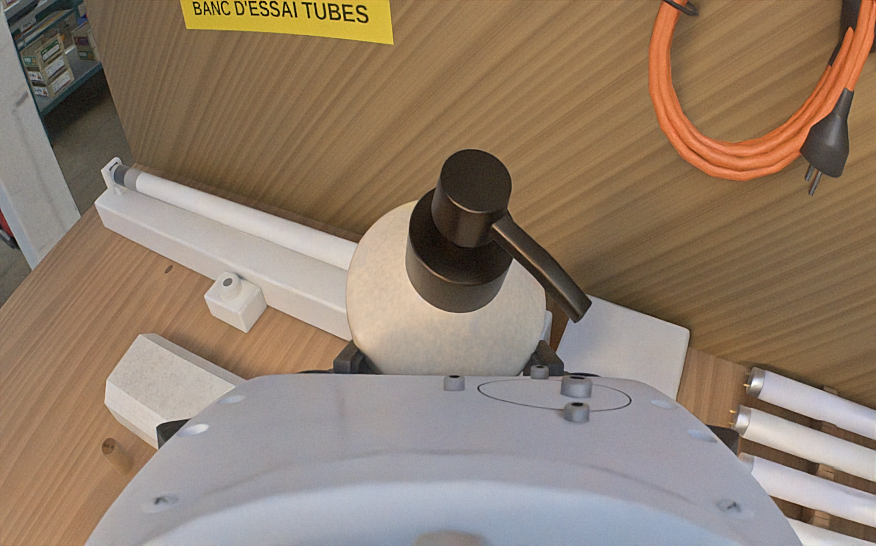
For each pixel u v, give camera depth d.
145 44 0.655
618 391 0.110
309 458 0.069
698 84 0.385
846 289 0.411
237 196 0.764
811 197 0.385
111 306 0.643
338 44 0.523
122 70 0.716
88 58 2.990
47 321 0.634
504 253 0.160
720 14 0.342
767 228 0.425
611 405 0.097
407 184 0.600
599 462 0.069
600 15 0.390
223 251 0.622
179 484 0.062
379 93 0.539
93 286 0.670
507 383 0.115
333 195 0.667
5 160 0.957
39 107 2.687
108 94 3.179
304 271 0.592
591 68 0.423
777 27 0.323
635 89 0.415
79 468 0.493
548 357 0.172
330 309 0.563
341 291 0.570
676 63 0.384
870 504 0.369
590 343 0.477
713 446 0.079
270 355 0.581
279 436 0.078
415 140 0.557
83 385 0.564
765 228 0.426
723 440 0.125
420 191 0.597
